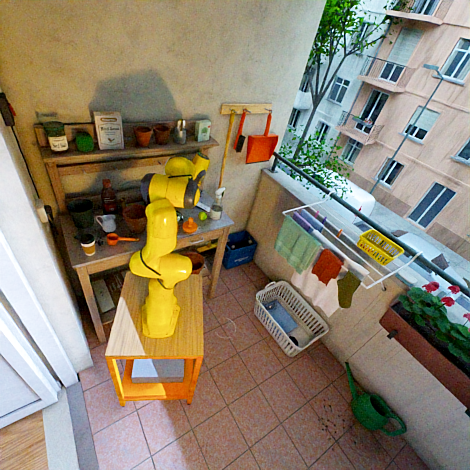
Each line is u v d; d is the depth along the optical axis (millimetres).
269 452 1553
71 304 1414
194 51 1369
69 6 1032
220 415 1651
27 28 1012
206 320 2120
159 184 931
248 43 1488
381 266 1536
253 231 2569
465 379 1150
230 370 1863
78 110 1270
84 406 1567
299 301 2253
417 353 1309
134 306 1316
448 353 1237
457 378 1179
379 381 1770
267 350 2017
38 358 1307
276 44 1579
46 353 1319
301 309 2256
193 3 1235
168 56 1322
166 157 1640
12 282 964
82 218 1408
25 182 957
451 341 1191
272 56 1615
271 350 2025
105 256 1346
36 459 1371
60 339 1399
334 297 1518
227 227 1747
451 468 1504
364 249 1439
